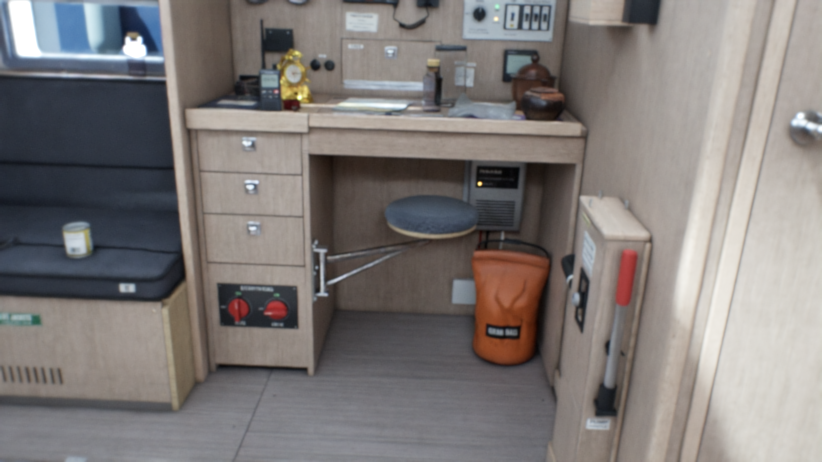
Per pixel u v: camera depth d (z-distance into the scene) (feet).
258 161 6.279
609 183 5.286
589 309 4.652
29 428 6.112
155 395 6.370
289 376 7.052
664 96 4.127
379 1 7.144
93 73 7.934
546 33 7.231
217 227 6.525
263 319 6.854
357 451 5.943
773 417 3.954
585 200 4.901
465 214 6.973
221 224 6.512
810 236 3.556
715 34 3.421
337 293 8.459
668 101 4.054
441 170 7.856
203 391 6.747
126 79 7.297
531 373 7.247
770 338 3.774
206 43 6.593
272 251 6.594
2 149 7.408
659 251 4.109
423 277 8.342
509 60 7.324
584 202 4.865
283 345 6.967
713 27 3.448
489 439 6.157
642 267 4.299
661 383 3.935
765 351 3.803
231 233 6.542
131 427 6.169
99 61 7.921
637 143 4.621
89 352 6.229
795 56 3.241
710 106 3.401
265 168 6.300
